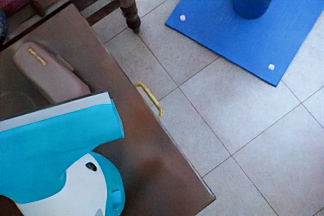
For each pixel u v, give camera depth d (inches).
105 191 18.14
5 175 13.25
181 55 51.24
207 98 49.46
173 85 50.31
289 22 50.53
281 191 45.83
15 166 13.10
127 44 52.34
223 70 50.21
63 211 14.83
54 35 27.36
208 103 49.29
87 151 13.29
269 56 49.61
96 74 26.34
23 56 24.88
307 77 48.98
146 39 52.27
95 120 12.56
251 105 48.73
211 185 46.72
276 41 50.03
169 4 53.27
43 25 27.64
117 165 24.65
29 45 25.05
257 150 47.27
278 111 48.23
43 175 13.45
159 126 25.04
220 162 47.31
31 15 37.21
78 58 26.75
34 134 12.55
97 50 26.78
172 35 52.08
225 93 49.42
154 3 53.52
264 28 50.63
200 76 50.28
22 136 12.53
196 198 23.71
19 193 13.74
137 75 51.10
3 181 13.37
